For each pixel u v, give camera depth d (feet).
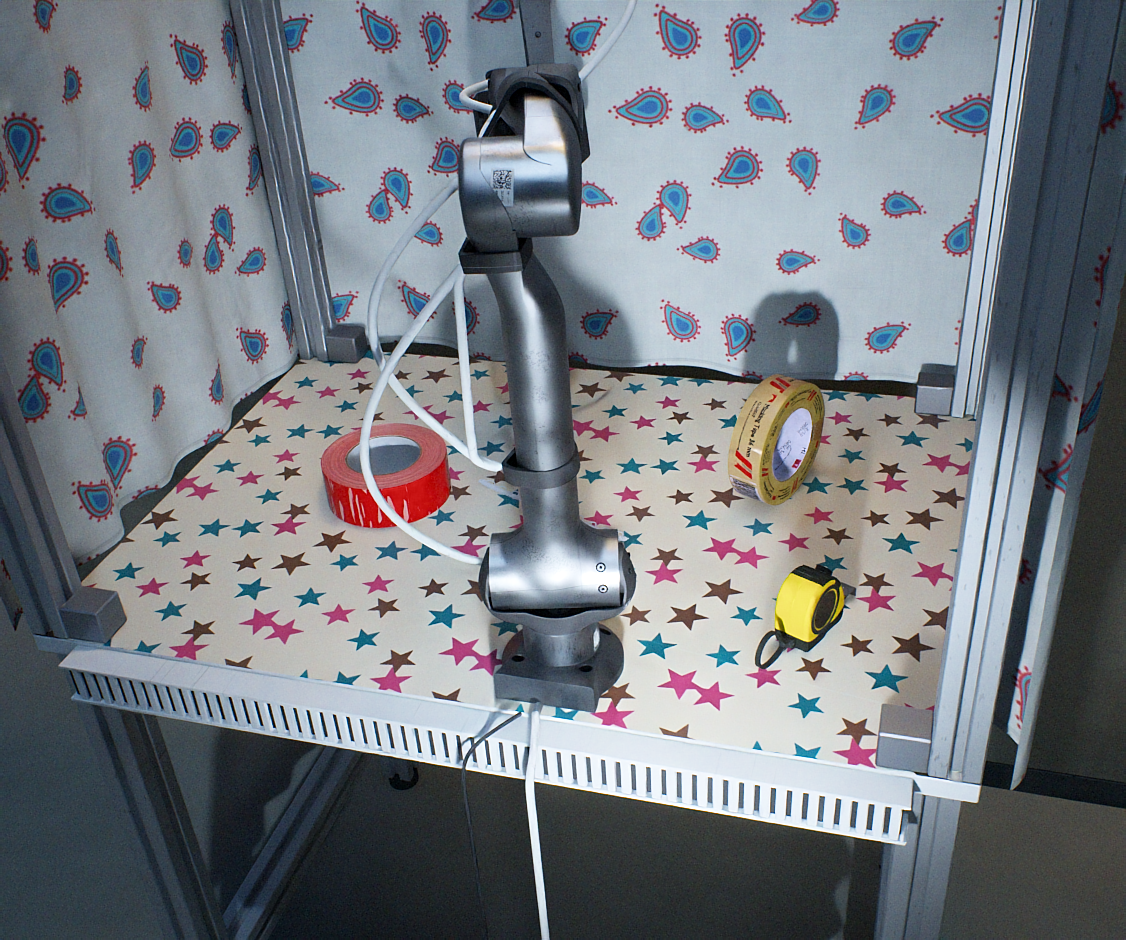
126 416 4.265
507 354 2.876
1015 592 2.771
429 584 3.914
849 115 4.303
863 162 4.387
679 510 4.188
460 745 3.420
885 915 3.518
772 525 4.088
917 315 4.678
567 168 2.530
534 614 3.425
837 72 4.229
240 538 4.179
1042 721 6.291
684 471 4.389
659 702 3.415
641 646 3.615
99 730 4.045
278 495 4.391
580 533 3.260
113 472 4.306
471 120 4.622
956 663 2.920
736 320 4.836
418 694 3.491
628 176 4.620
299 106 4.795
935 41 4.126
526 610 3.442
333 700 3.502
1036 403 2.507
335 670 3.594
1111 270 2.329
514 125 2.752
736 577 3.865
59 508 3.965
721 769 3.210
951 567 3.853
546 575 3.264
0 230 3.537
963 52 4.112
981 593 2.829
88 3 3.818
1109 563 5.688
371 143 4.867
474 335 5.144
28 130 3.686
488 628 3.718
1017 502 2.642
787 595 3.502
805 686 3.439
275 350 5.100
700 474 4.367
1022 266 2.362
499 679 3.420
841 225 4.531
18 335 3.668
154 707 3.680
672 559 3.960
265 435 4.749
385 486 4.110
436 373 5.104
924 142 4.320
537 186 2.535
